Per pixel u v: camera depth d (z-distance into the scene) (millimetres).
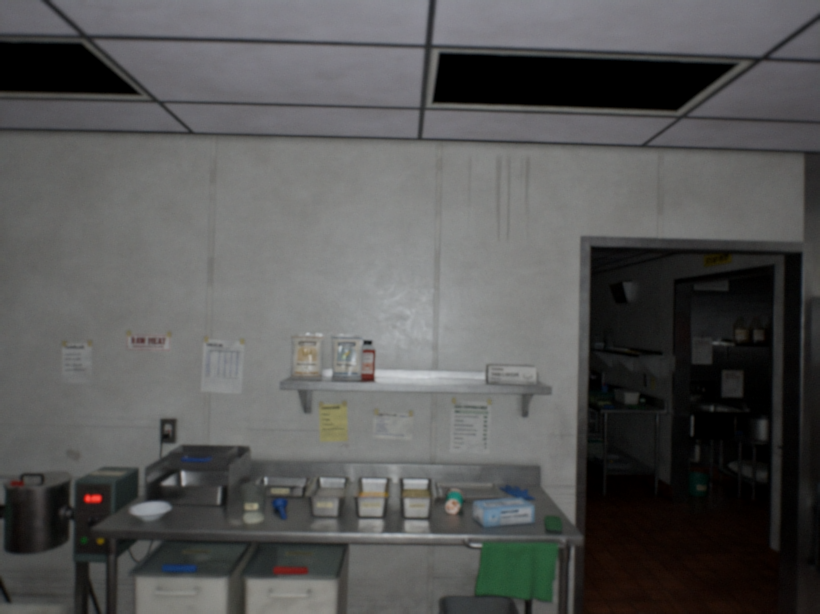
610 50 2057
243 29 1964
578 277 3136
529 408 3121
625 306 7133
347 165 3117
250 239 3100
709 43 1985
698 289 6631
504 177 3134
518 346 3124
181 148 3099
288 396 3093
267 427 3089
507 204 3133
